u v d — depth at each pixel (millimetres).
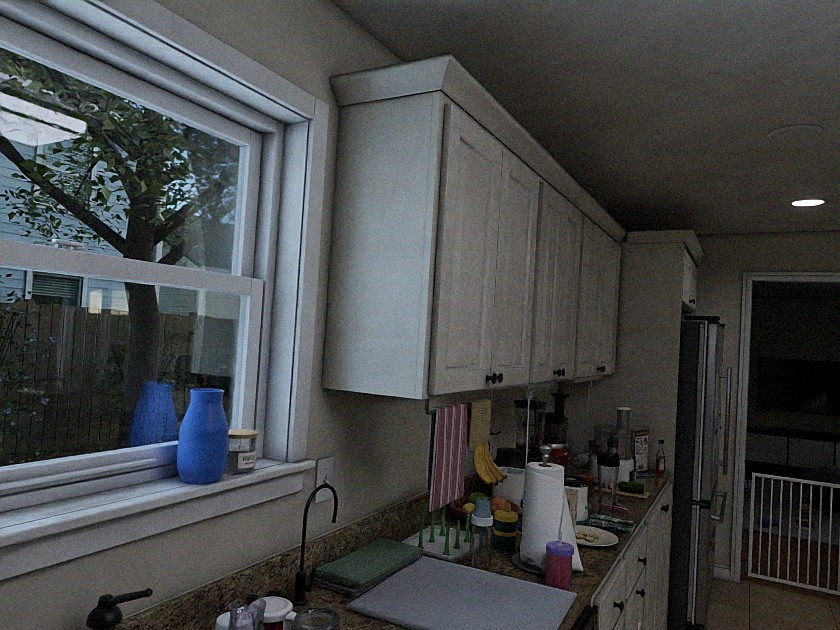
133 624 1106
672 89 1982
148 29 1096
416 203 1487
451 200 1502
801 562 4634
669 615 3275
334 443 1658
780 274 4111
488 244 1728
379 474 1869
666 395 3303
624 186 3201
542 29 1652
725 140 2424
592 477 2830
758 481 7485
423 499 2089
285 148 1542
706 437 3237
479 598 1511
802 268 4064
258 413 1501
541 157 2074
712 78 1885
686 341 3312
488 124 1715
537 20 1608
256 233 1533
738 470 4171
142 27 1090
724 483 4216
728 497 4199
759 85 1914
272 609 1169
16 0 981
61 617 1008
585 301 2757
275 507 1459
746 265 4227
